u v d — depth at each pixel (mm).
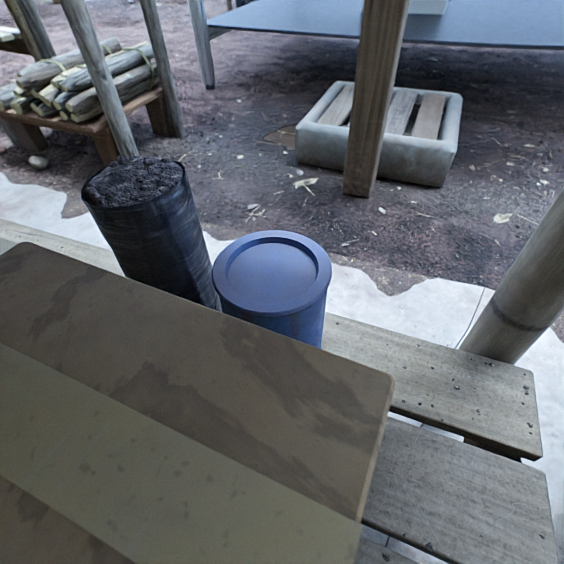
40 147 1179
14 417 175
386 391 182
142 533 141
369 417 172
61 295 232
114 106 941
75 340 207
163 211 277
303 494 150
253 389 184
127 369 193
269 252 321
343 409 176
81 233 872
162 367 194
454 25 1328
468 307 688
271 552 136
